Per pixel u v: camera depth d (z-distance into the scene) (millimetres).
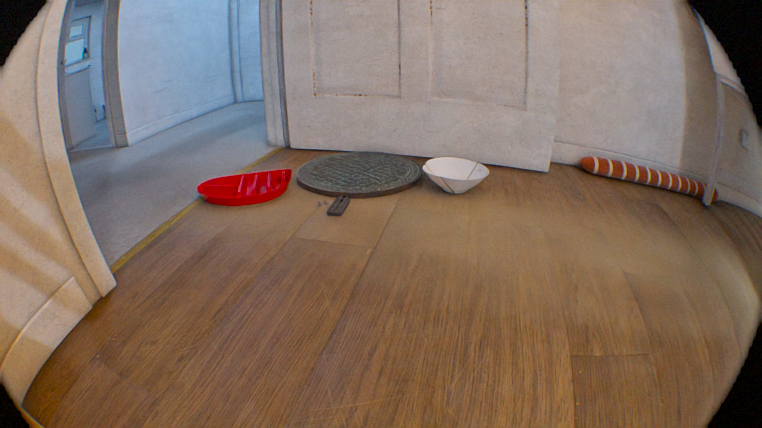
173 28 1856
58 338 428
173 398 393
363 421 389
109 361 430
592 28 917
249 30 2474
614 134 1136
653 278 593
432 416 391
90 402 337
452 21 961
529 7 840
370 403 416
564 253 711
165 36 1817
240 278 664
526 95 1031
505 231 805
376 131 1270
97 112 3793
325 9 1044
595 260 678
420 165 1209
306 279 663
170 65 1989
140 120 1881
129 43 1524
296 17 1083
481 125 1142
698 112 883
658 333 447
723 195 995
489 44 971
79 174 1427
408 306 592
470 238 782
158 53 1825
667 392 320
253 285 645
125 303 572
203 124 2122
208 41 2291
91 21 2812
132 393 383
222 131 1849
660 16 705
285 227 842
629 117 1069
